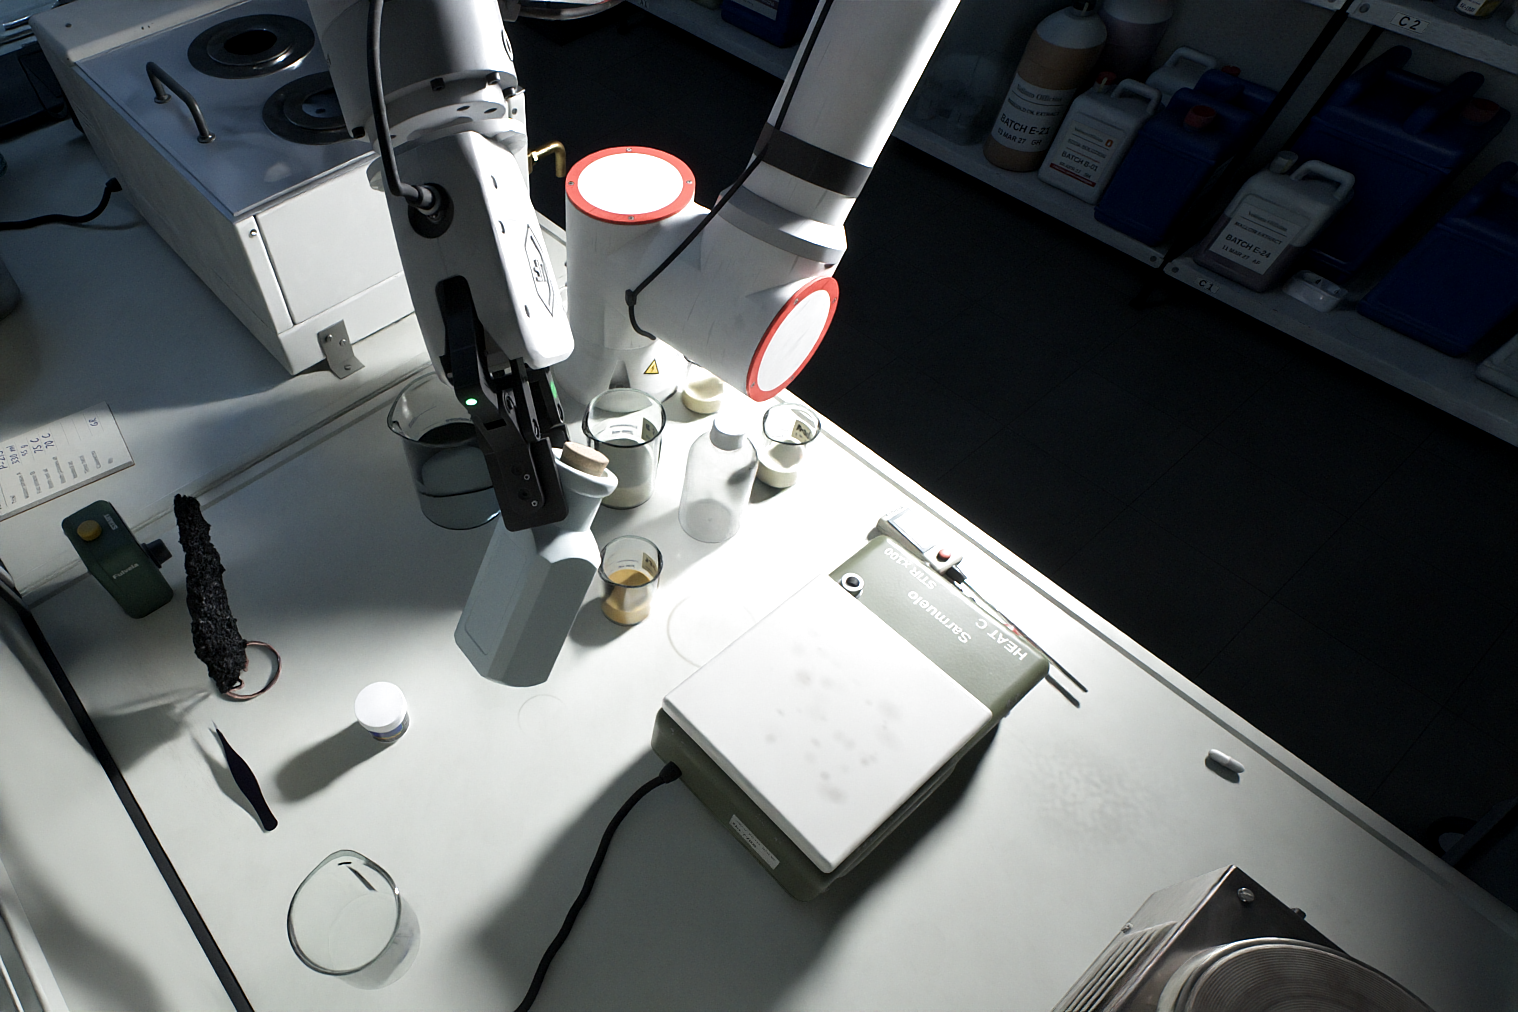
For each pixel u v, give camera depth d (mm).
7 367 956
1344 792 642
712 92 2882
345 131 812
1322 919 598
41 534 827
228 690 684
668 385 872
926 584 666
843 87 590
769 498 815
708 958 600
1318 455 1953
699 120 2793
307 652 745
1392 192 1854
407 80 332
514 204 363
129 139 882
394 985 599
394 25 326
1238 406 2041
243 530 820
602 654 733
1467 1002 568
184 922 604
